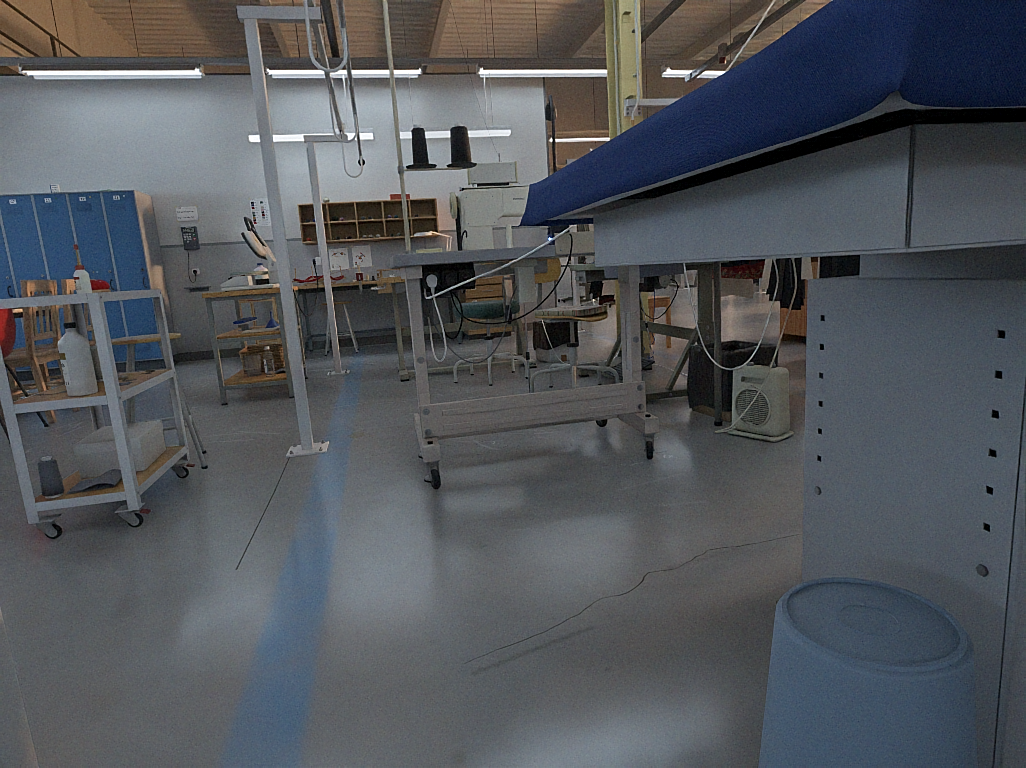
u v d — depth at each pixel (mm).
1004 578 784
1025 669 796
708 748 1011
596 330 7286
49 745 1119
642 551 1706
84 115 6384
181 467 2633
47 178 6405
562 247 2228
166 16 13451
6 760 577
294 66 6287
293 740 1091
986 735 833
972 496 816
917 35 289
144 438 2339
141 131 6518
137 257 6258
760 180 538
